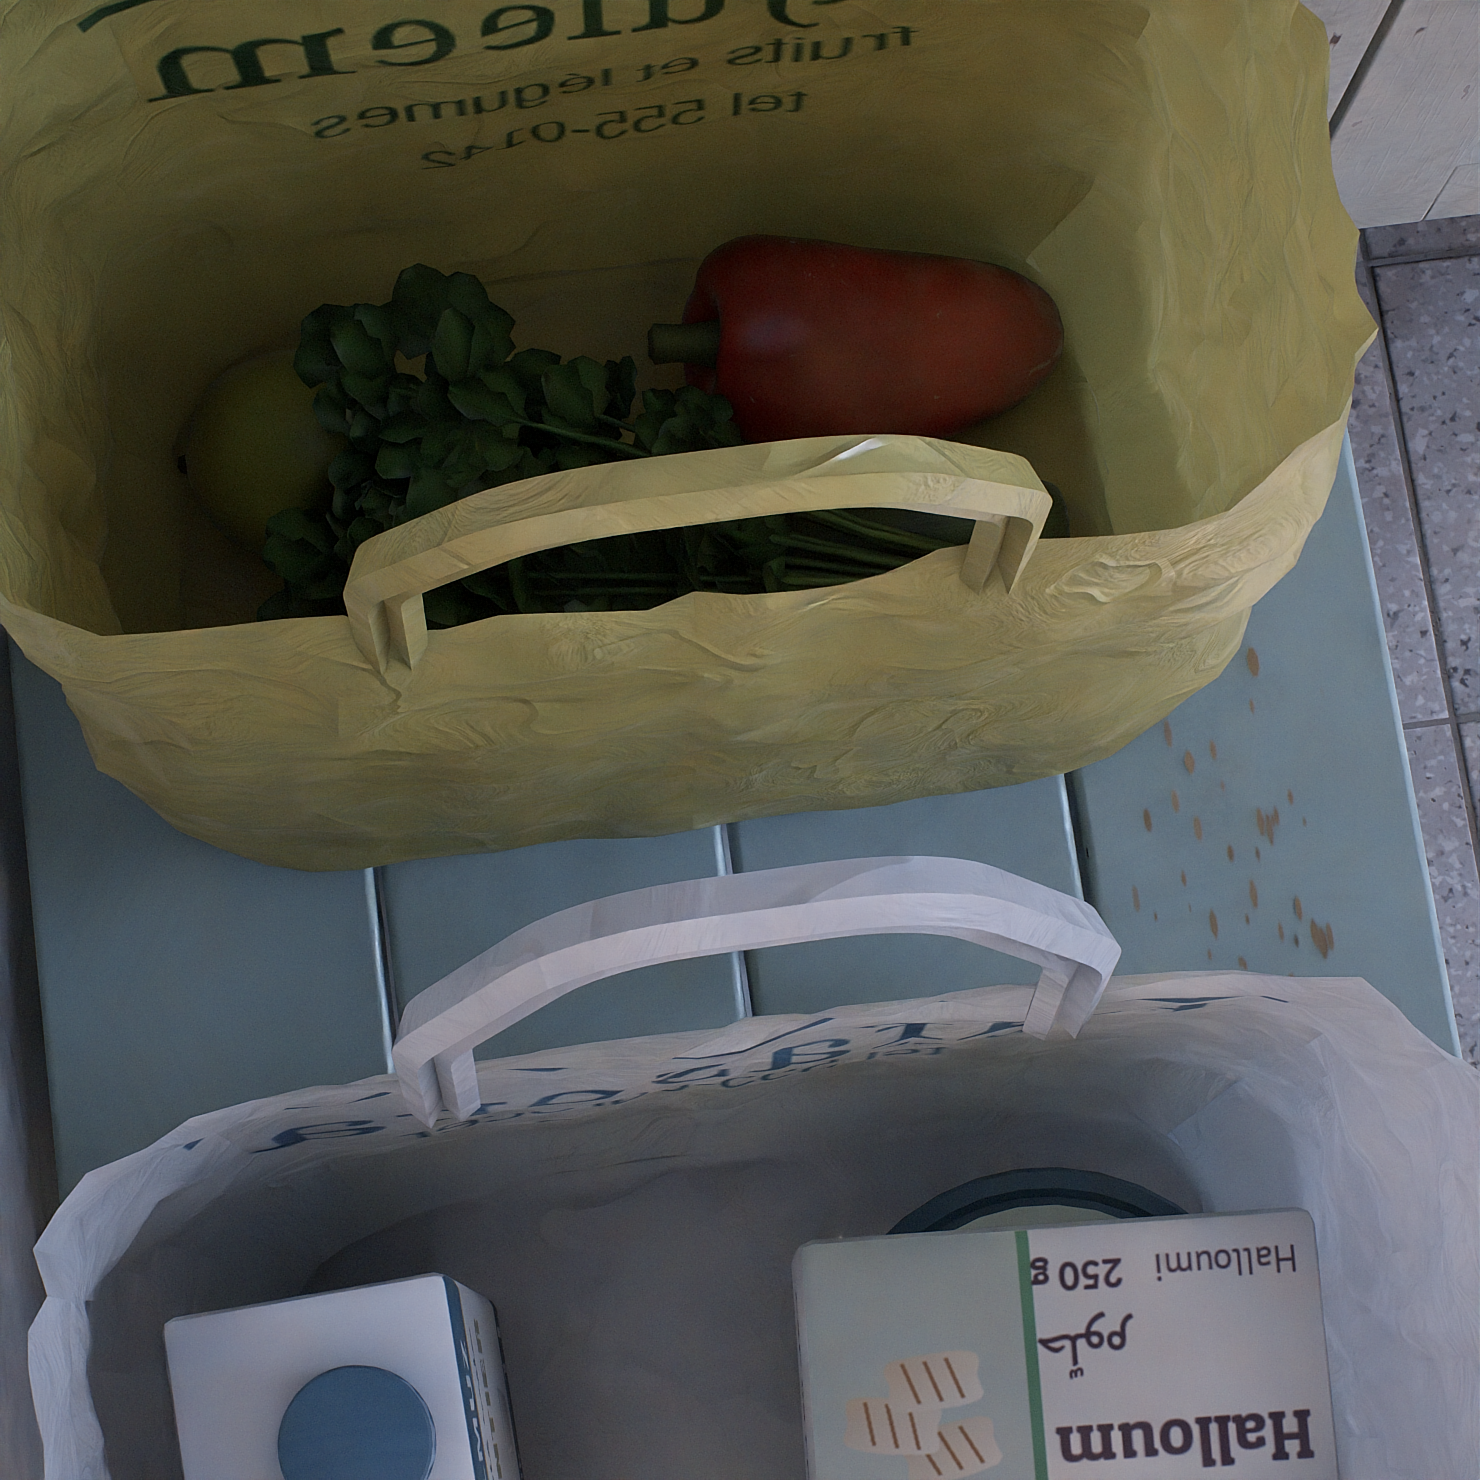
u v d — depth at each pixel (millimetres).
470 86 757
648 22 739
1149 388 853
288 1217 805
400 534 537
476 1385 673
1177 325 814
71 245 775
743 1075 700
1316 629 865
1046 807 853
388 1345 638
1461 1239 642
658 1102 771
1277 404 713
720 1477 815
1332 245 636
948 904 495
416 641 599
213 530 864
